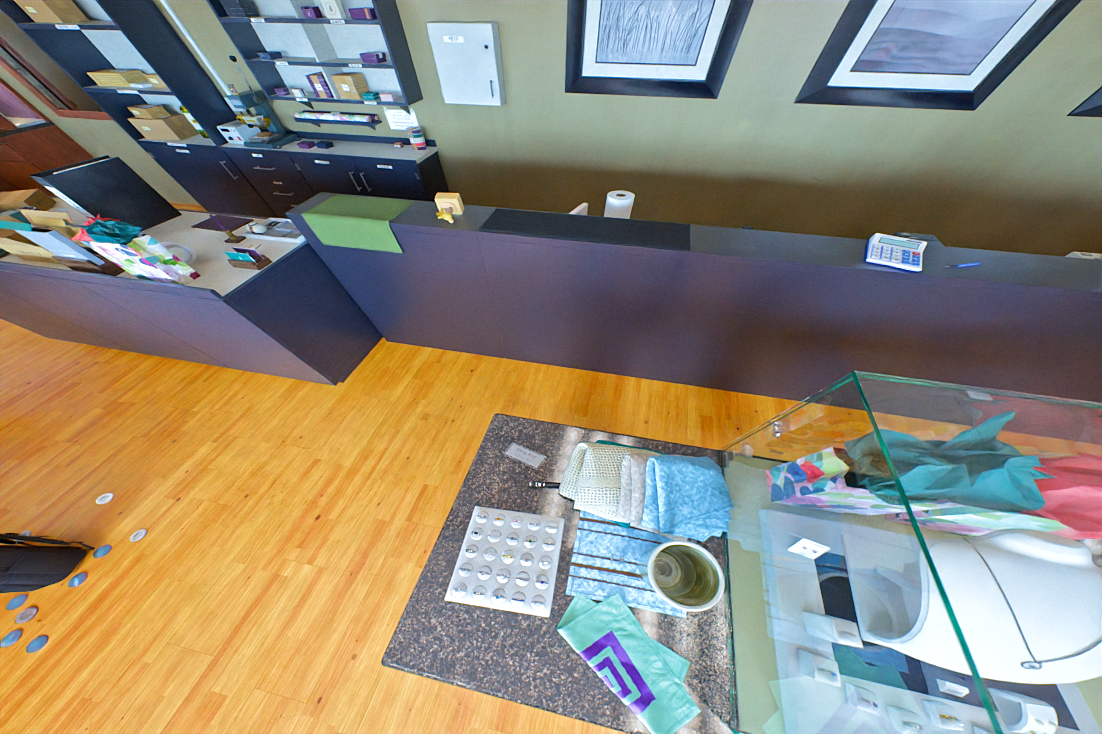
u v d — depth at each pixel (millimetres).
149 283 1259
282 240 1551
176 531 1489
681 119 2021
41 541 1315
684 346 1684
